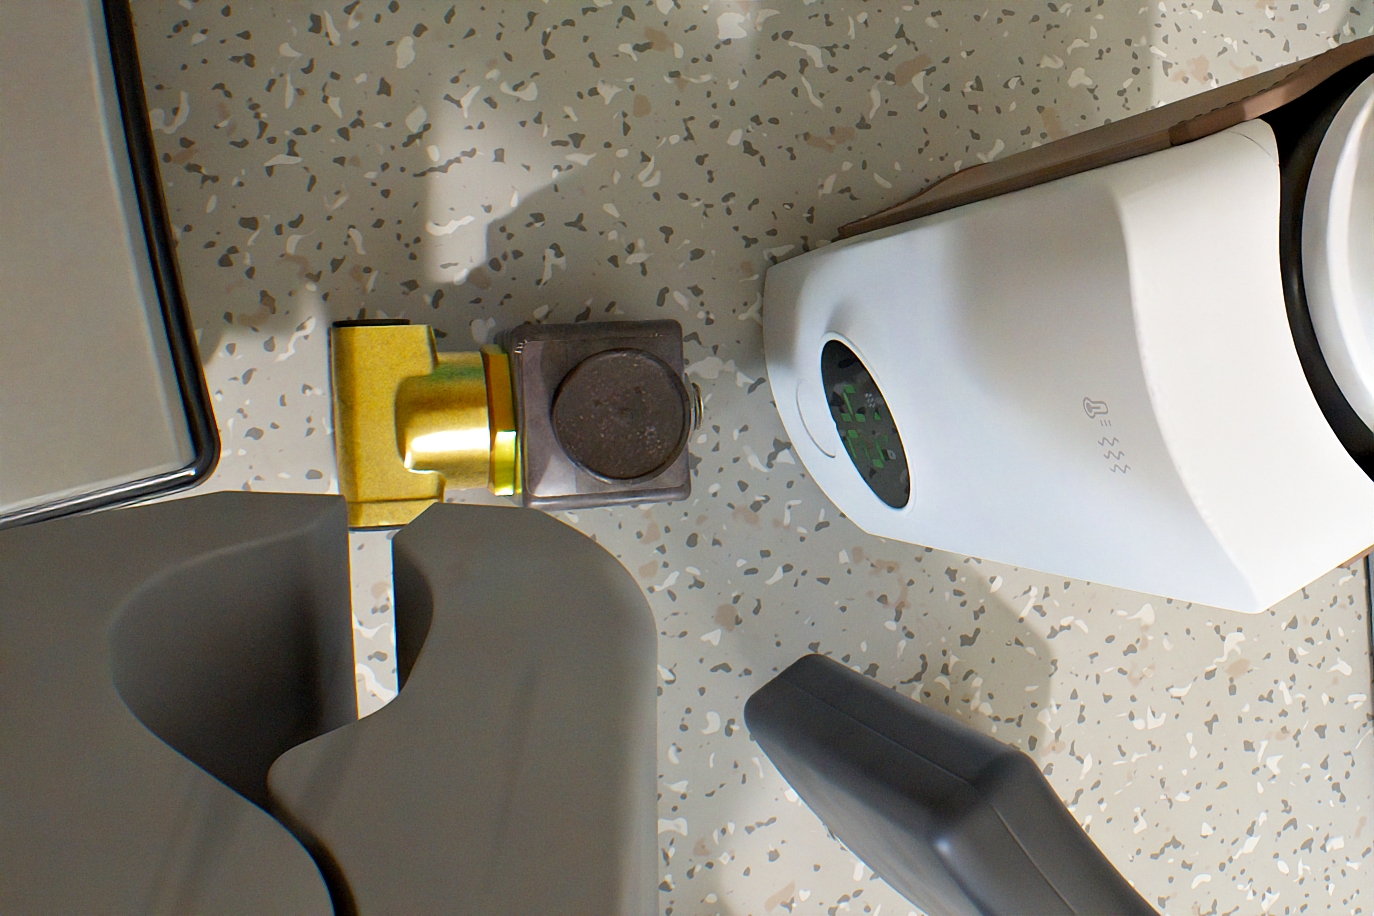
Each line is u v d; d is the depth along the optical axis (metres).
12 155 0.208
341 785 0.084
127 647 0.102
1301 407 0.199
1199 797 0.371
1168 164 0.202
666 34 0.331
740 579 0.322
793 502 0.331
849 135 0.349
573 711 0.099
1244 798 0.377
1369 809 0.396
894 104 0.356
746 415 0.328
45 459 0.205
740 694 0.318
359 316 0.290
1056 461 0.216
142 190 0.242
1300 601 0.394
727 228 0.332
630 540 0.311
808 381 0.300
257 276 0.280
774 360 0.318
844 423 0.284
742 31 0.340
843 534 0.335
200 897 0.070
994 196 0.268
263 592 0.126
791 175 0.341
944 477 0.256
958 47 0.366
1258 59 0.410
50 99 0.212
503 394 0.272
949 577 0.346
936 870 0.232
